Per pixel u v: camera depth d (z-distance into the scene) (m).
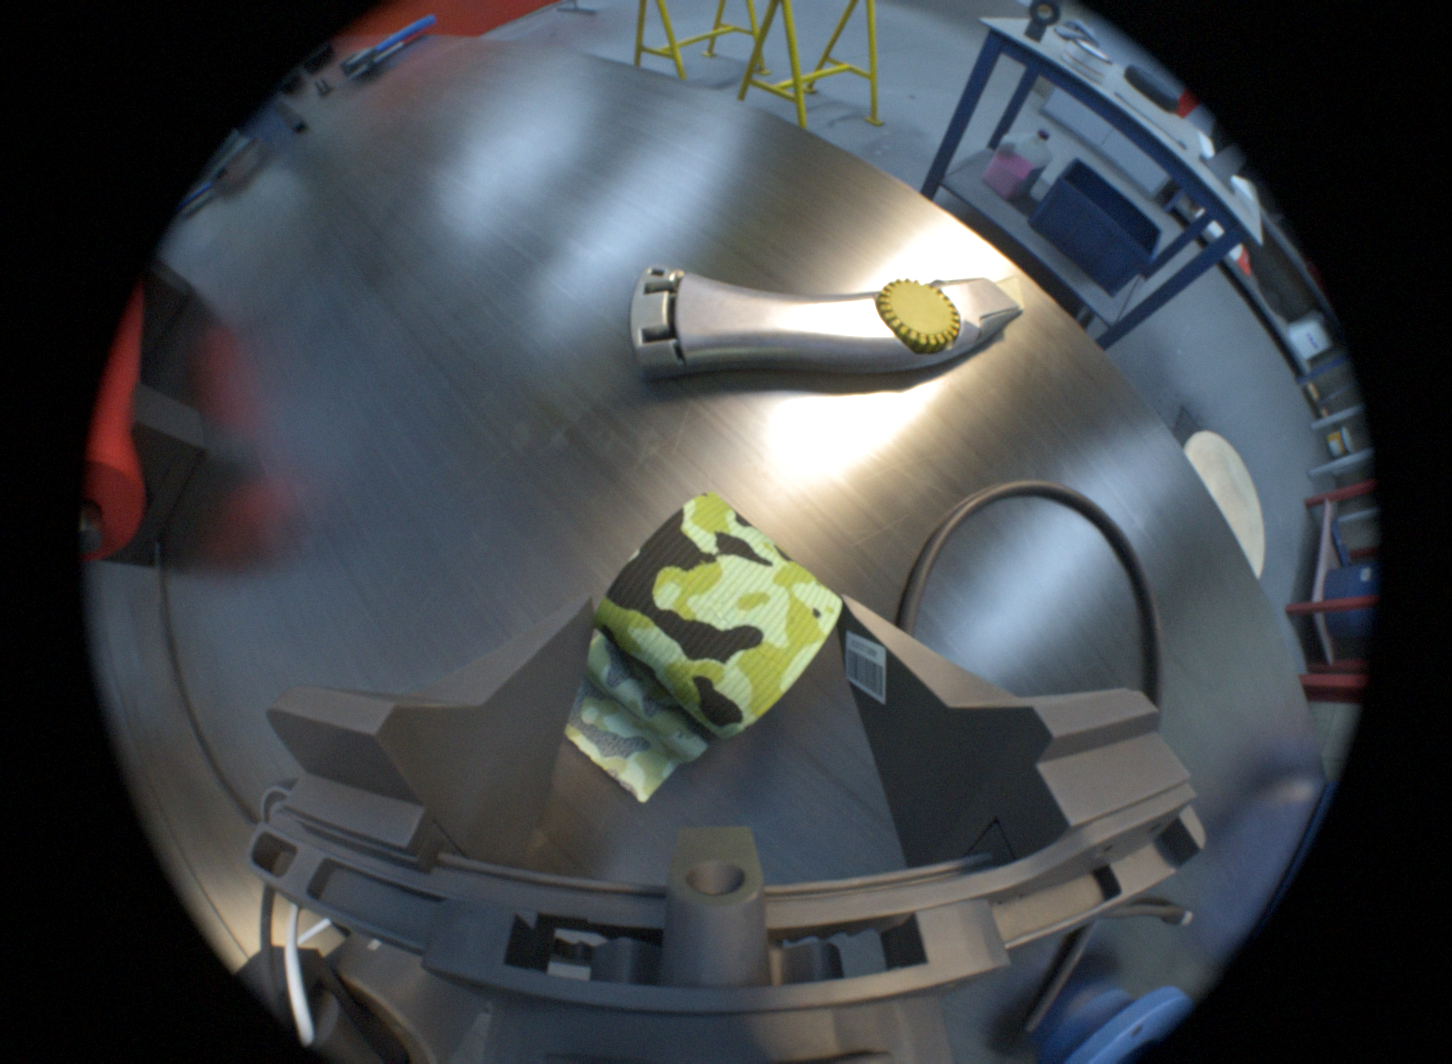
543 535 0.162
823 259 0.184
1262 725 0.148
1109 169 1.460
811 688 0.154
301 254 0.192
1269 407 1.233
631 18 1.629
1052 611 0.160
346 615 0.155
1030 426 0.173
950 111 1.443
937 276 0.185
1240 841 0.136
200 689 0.145
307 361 0.176
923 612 0.159
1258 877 0.129
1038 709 0.051
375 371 0.174
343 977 0.069
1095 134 1.361
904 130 1.382
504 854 0.072
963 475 0.168
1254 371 1.264
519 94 0.217
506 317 0.178
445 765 0.058
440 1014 0.081
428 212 0.193
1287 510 1.141
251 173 0.229
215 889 0.121
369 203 0.198
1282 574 1.089
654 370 0.161
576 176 0.195
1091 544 0.164
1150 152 0.505
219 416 0.172
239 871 0.127
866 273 0.184
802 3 1.714
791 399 0.172
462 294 0.181
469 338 0.176
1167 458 0.173
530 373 0.173
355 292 0.183
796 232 0.187
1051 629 0.158
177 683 0.142
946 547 0.163
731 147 0.199
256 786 0.138
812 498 0.165
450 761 0.059
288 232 0.199
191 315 0.190
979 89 0.693
